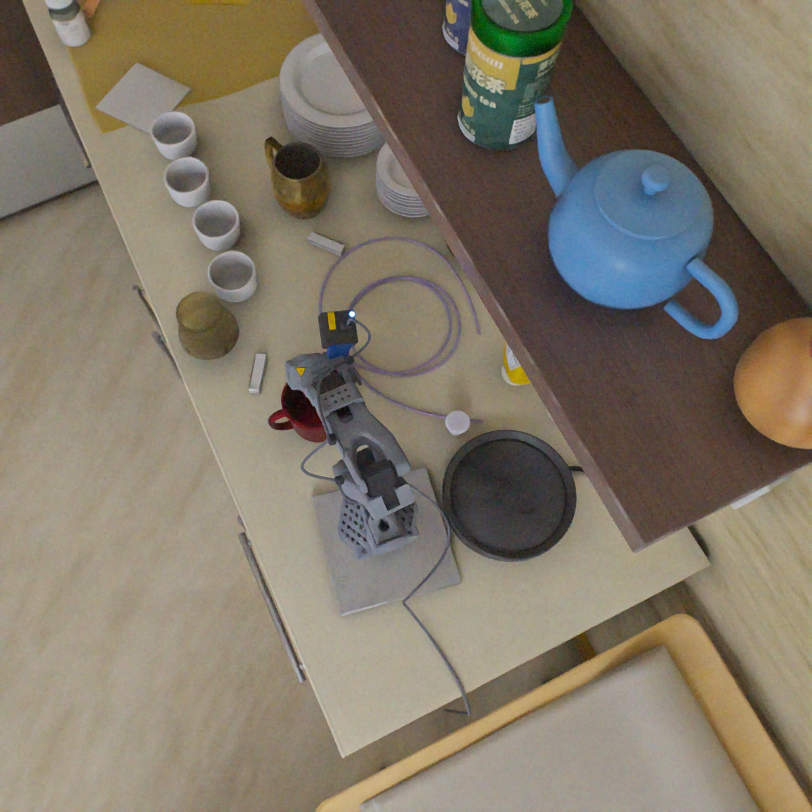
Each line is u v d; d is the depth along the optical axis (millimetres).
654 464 635
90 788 1736
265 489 1074
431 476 1083
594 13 802
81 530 1951
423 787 1031
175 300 1183
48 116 2041
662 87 752
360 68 789
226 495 1988
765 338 607
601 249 601
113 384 2100
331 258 1213
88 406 2075
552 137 659
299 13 1403
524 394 1131
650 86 768
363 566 1021
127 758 1759
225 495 1988
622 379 663
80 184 2298
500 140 735
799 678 977
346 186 1264
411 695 977
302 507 1065
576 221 611
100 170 1271
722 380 664
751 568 974
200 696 1809
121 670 1829
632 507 622
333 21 812
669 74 735
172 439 2043
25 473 2005
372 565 1022
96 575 1910
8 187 2178
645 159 612
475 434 1107
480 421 1111
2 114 1971
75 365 2119
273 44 1375
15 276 2221
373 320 1174
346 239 1227
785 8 586
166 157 1261
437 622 1010
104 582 1904
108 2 1409
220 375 1137
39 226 2284
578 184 620
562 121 766
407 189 1178
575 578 1033
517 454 1080
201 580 1908
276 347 1155
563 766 1042
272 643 1855
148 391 2093
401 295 1190
